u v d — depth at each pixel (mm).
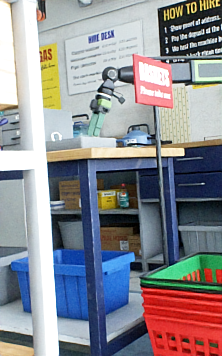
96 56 4189
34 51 621
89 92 4261
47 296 617
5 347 662
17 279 2091
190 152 3104
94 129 1995
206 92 3520
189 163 3111
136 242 3521
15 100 622
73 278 1735
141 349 1910
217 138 2996
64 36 4393
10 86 616
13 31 622
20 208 3769
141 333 1700
